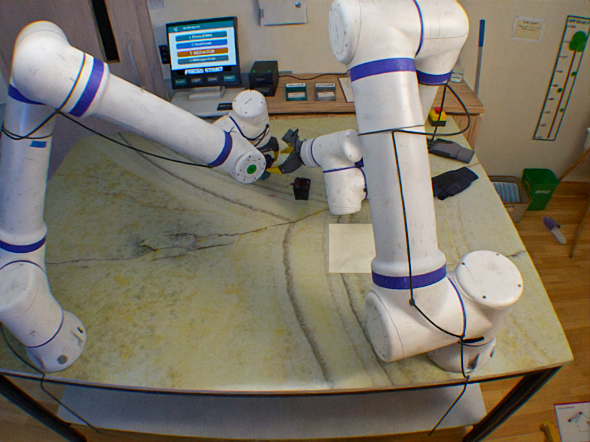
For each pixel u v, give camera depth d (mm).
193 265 1240
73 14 1949
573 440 1469
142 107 806
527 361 927
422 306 754
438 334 770
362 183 1194
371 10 667
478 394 1505
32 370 963
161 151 1734
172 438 1653
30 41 617
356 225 1334
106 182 1591
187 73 2011
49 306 908
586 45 1943
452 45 725
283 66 2204
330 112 1994
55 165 2725
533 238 2435
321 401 1549
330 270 1200
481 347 874
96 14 3229
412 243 746
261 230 1339
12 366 967
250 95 1144
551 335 973
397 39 684
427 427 1429
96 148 1802
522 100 2255
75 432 1537
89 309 1123
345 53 710
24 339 872
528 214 2603
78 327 1027
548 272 2221
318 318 1080
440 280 761
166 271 1226
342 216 1369
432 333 766
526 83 2172
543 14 1859
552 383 1705
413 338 761
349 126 1800
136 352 1017
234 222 1374
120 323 1087
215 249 1286
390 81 694
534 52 2026
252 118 1137
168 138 884
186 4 1950
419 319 759
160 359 1002
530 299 1068
